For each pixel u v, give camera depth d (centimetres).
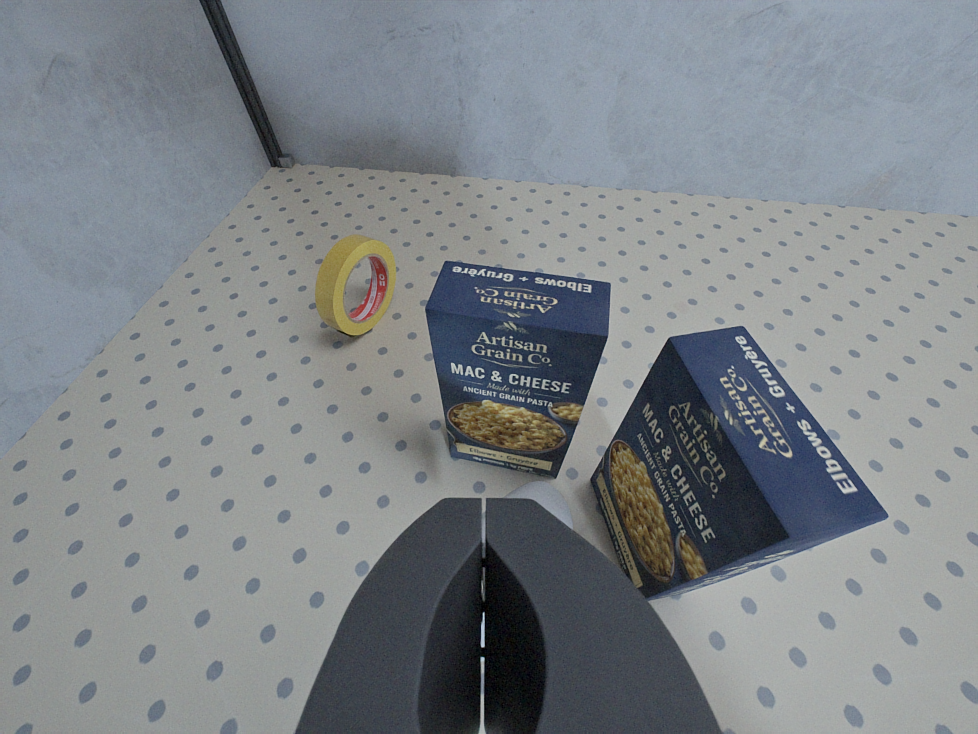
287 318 51.5
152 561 34.8
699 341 21.3
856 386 43.9
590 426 41.7
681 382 20.9
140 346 49.2
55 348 44.2
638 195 66.5
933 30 46.6
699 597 32.4
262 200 67.7
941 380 44.1
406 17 54.5
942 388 43.5
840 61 50.2
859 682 29.1
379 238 61.0
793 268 55.3
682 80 54.6
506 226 62.2
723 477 18.7
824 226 60.6
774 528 16.2
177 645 31.2
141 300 53.1
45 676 30.2
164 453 40.8
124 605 32.9
